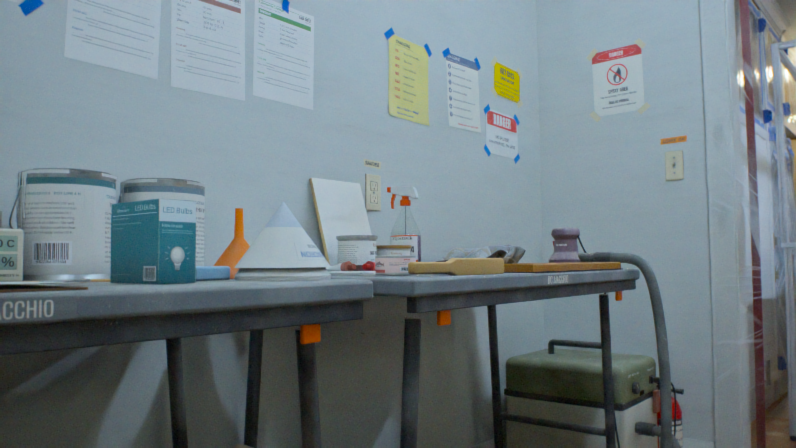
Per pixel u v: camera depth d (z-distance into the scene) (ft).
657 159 8.533
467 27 8.303
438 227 7.637
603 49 9.069
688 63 8.313
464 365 7.923
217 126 5.358
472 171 8.241
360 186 6.647
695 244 8.184
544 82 9.649
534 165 9.505
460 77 8.120
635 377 7.329
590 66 9.186
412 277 3.983
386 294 3.968
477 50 8.460
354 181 6.582
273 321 3.066
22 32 4.211
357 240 5.620
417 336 4.084
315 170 6.180
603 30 9.077
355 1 6.708
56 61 4.376
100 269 3.787
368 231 6.433
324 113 6.302
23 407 4.120
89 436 4.437
